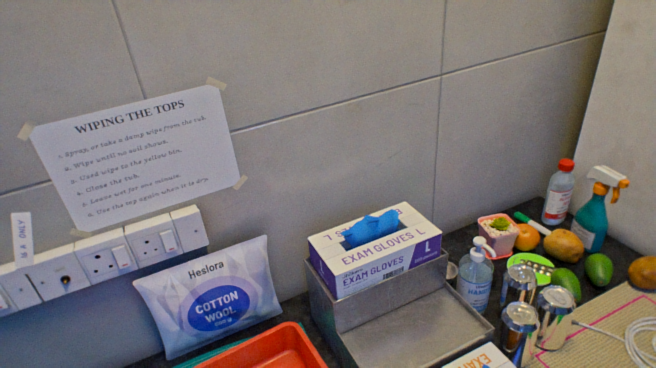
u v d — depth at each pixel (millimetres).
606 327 903
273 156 857
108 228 780
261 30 732
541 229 1160
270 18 729
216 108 761
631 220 1074
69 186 716
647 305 940
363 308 839
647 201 1023
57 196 717
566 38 1052
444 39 901
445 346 802
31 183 690
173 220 795
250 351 884
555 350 870
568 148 1269
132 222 794
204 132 772
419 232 851
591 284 1007
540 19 988
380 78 878
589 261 1004
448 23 886
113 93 680
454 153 1073
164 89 710
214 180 824
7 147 652
